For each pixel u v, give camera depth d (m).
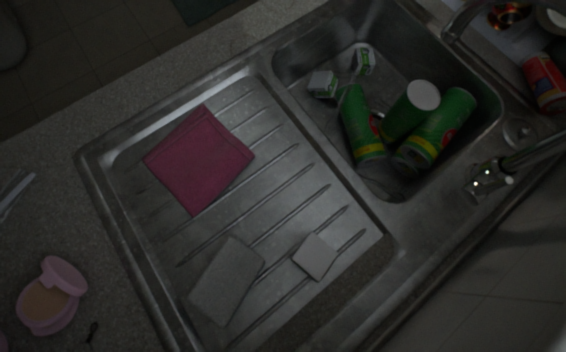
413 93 0.687
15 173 0.600
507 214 0.593
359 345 0.501
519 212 0.571
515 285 0.387
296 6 0.789
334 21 0.797
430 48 0.788
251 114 0.669
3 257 0.540
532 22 0.789
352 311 0.520
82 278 0.519
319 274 0.508
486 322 0.366
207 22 1.889
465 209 0.593
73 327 0.502
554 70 0.662
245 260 0.521
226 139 0.630
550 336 0.236
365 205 0.593
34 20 1.863
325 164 0.629
